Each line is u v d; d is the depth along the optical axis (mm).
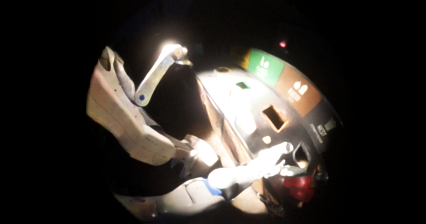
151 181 769
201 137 1356
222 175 157
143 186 636
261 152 347
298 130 391
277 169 136
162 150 245
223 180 138
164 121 1551
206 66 951
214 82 696
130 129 123
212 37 3247
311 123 323
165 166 1009
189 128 1458
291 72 363
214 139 1334
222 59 1123
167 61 275
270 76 568
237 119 467
